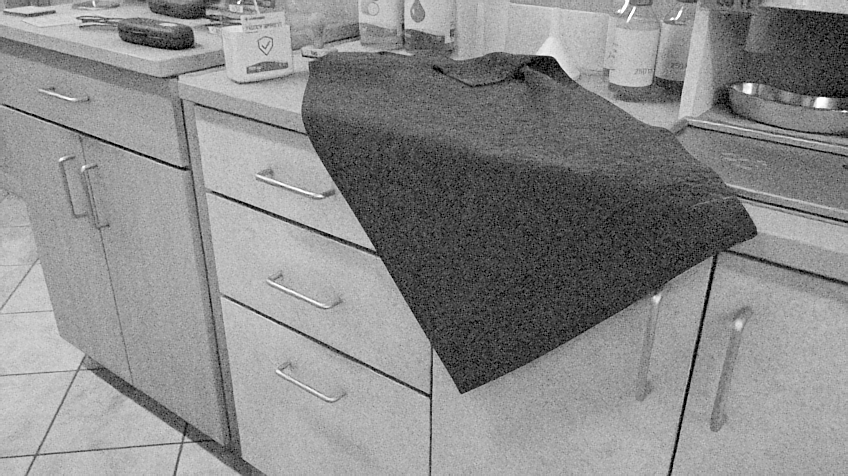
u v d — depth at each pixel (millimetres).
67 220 1600
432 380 1025
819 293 650
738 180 747
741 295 696
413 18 1253
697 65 913
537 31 1239
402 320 1010
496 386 943
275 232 1119
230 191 1154
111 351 1708
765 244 652
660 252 701
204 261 1346
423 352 1007
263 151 1066
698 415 772
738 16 983
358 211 945
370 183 917
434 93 1044
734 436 755
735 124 936
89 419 1730
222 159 1136
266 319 1224
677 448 805
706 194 692
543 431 920
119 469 1584
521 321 847
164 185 1299
